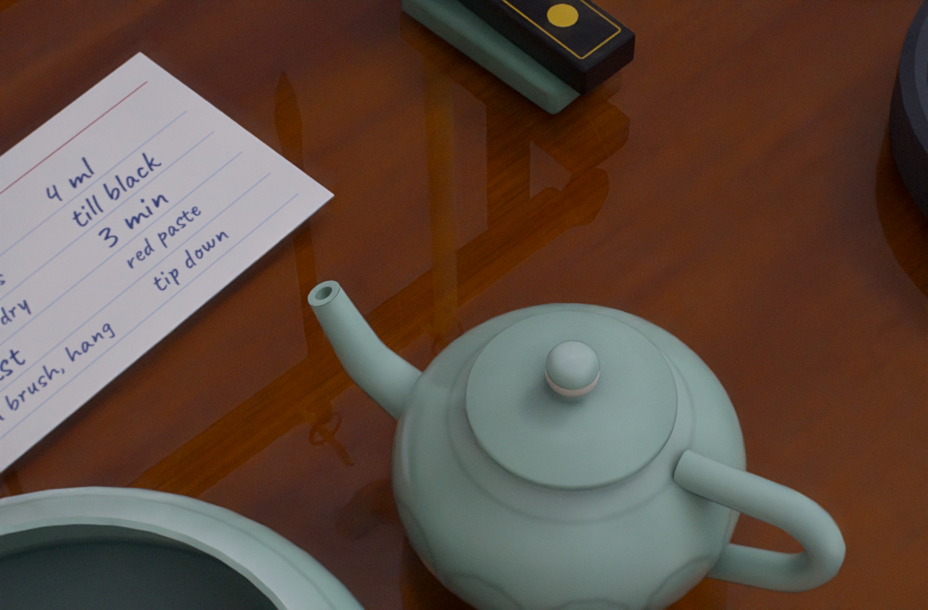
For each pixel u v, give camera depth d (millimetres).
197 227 592
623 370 493
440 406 504
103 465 558
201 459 559
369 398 569
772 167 611
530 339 499
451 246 596
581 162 612
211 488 554
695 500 493
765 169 610
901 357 574
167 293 579
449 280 590
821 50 635
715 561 504
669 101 625
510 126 620
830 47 636
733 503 486
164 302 578
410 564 541
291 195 598
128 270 584
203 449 560
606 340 499
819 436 560
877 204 603
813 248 594
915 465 555
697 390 506
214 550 474
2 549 507
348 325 516
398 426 514
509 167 612
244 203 596
